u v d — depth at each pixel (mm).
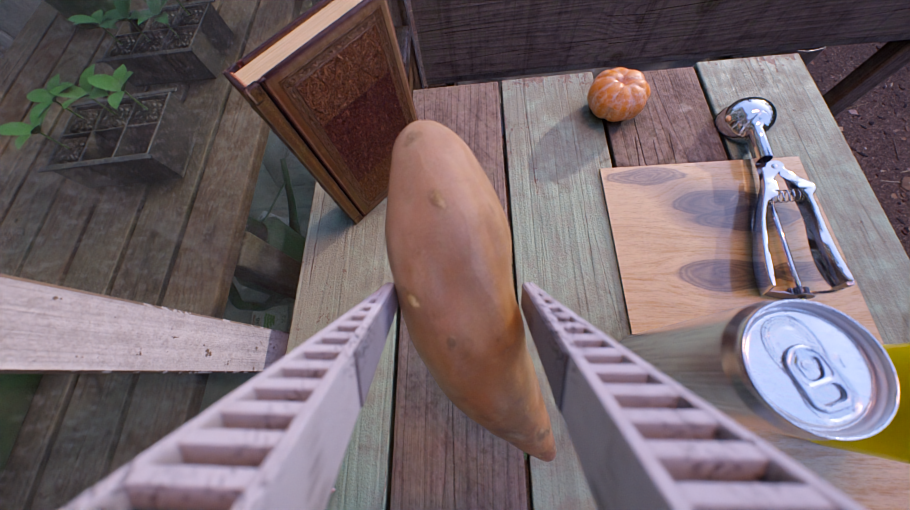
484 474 250
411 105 286
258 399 75
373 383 285
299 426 62
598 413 69
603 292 288
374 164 303
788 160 306
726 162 313
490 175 345
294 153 243
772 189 278
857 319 252
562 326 102
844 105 877
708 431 62
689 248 289
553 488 242
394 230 125
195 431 61
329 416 74
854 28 680
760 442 56
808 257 273
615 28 690
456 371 131
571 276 296
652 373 76
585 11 658
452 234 116
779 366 129
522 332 137
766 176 286
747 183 303
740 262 279
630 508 56
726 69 355
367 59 225
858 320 252
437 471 255
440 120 381
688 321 182
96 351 181
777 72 346
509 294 132
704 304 271
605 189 320
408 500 251
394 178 128
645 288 281
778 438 232
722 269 279
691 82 355
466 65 779
